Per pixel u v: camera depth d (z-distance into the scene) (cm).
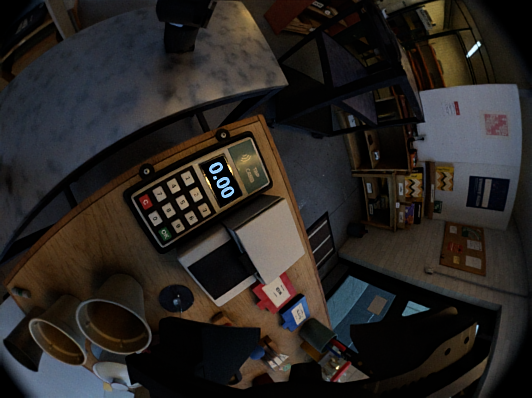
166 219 18.0
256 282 27.9
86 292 14.0
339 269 190.8
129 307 11.5
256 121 25.4
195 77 22.8
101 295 10.6
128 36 14.3
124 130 18.7
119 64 15.4
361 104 84.8
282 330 35.1
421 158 137.1
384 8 94.7
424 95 97.2
